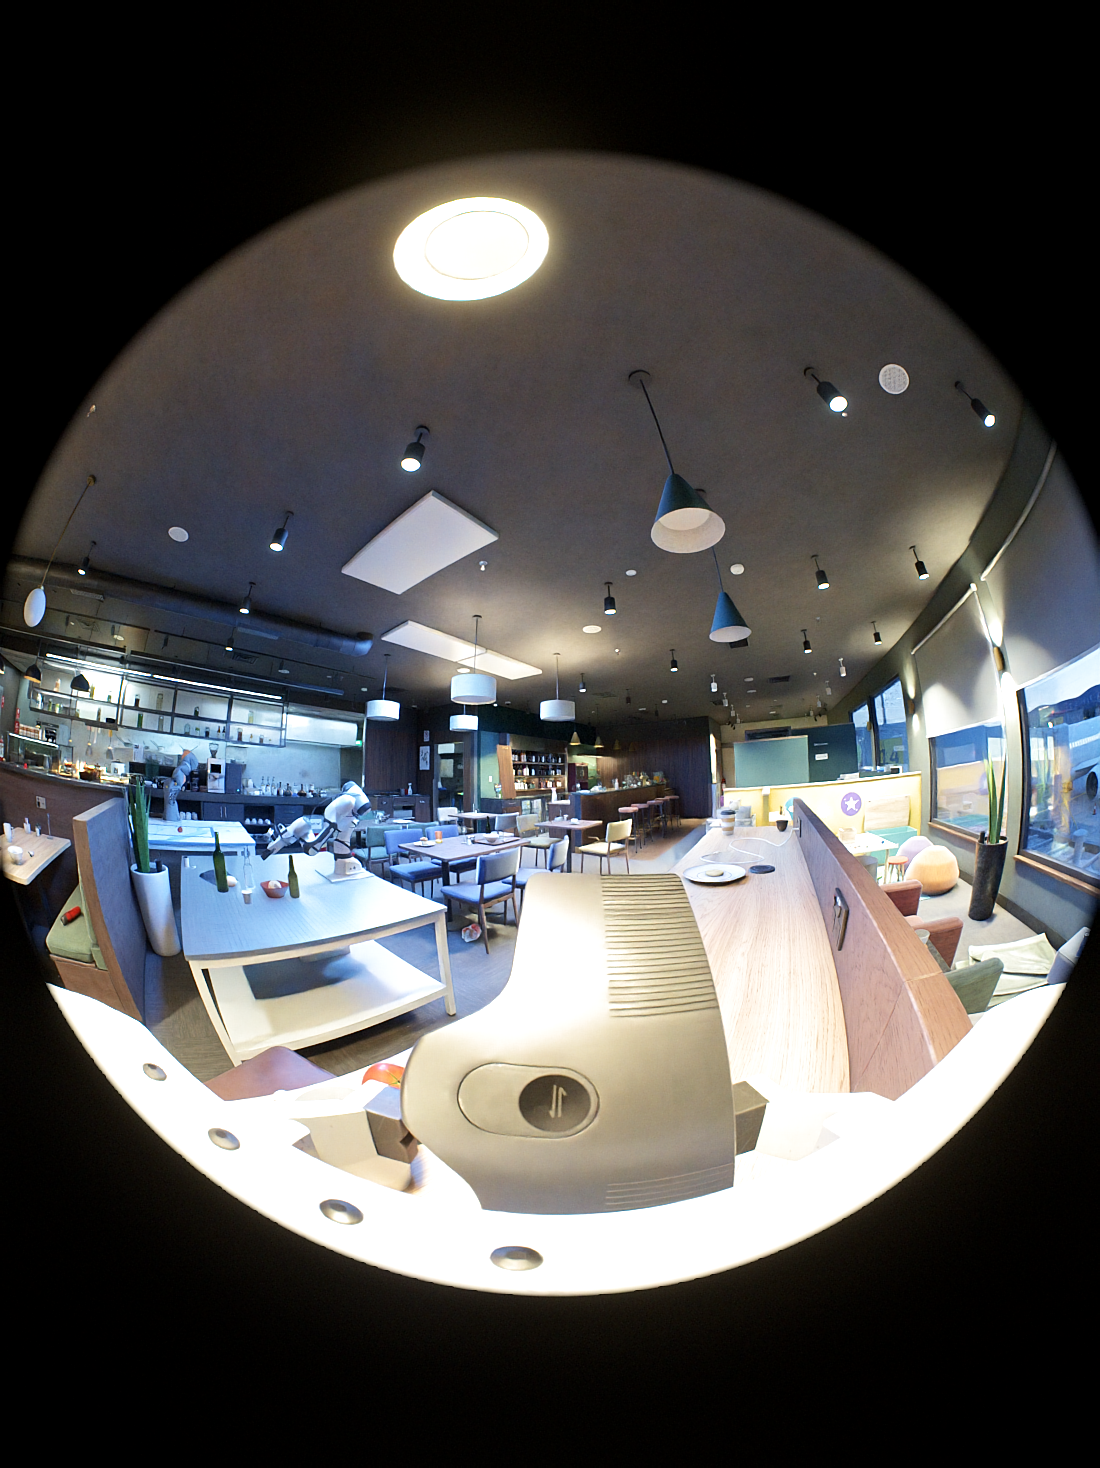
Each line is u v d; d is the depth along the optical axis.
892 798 3.206
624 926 0.086
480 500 1.880
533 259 0.187
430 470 1.576
